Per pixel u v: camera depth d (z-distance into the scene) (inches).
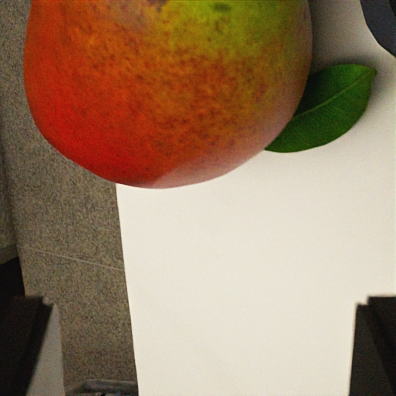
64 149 11.07
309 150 12.82
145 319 16.22
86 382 57.73
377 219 12.37
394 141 11.87
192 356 15.65
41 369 4.44
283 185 13.30
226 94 9.34
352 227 12.68
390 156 11.97
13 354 4.32
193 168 10.46
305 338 13.81
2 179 71.41
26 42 10.49
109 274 66.41
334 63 12.16
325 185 12.80
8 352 4.34
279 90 9.87
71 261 69.05
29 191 70.24
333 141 12.51
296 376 14.15
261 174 13.53
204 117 9.51
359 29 11.77
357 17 11.75
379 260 12.53
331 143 12.54
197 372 15.67
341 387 13.60
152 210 15.33
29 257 72.61
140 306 16.22
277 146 12.78
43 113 10.67
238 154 10.48
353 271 12.88
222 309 14.85
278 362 14.33
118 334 67.60
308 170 12.93
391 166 12.00
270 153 13.31
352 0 11.73
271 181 13.43
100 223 65.53
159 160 10.19
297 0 9.70
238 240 14.20
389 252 12.38
